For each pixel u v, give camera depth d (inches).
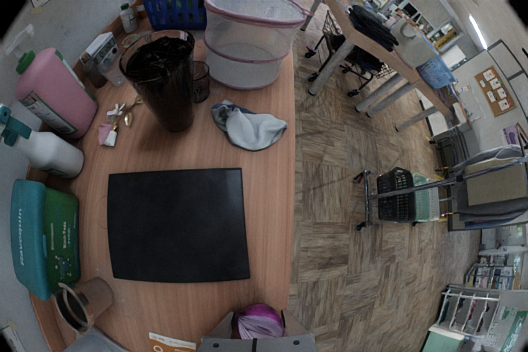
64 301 3.41
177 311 7.93
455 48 79.15
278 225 10.62
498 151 15.56
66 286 3.44
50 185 6.20
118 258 7.25
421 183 47.56
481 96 41.00
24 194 2.63
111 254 7.14
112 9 6.35
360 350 43.41
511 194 10.95
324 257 46.59
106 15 6.20
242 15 5.70
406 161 66.69
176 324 7.67
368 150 59.23
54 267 3.73
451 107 65.38
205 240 8.98
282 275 10.08
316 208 48.64
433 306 61.00
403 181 45.57
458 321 43.32
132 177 8.40
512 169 10.54
